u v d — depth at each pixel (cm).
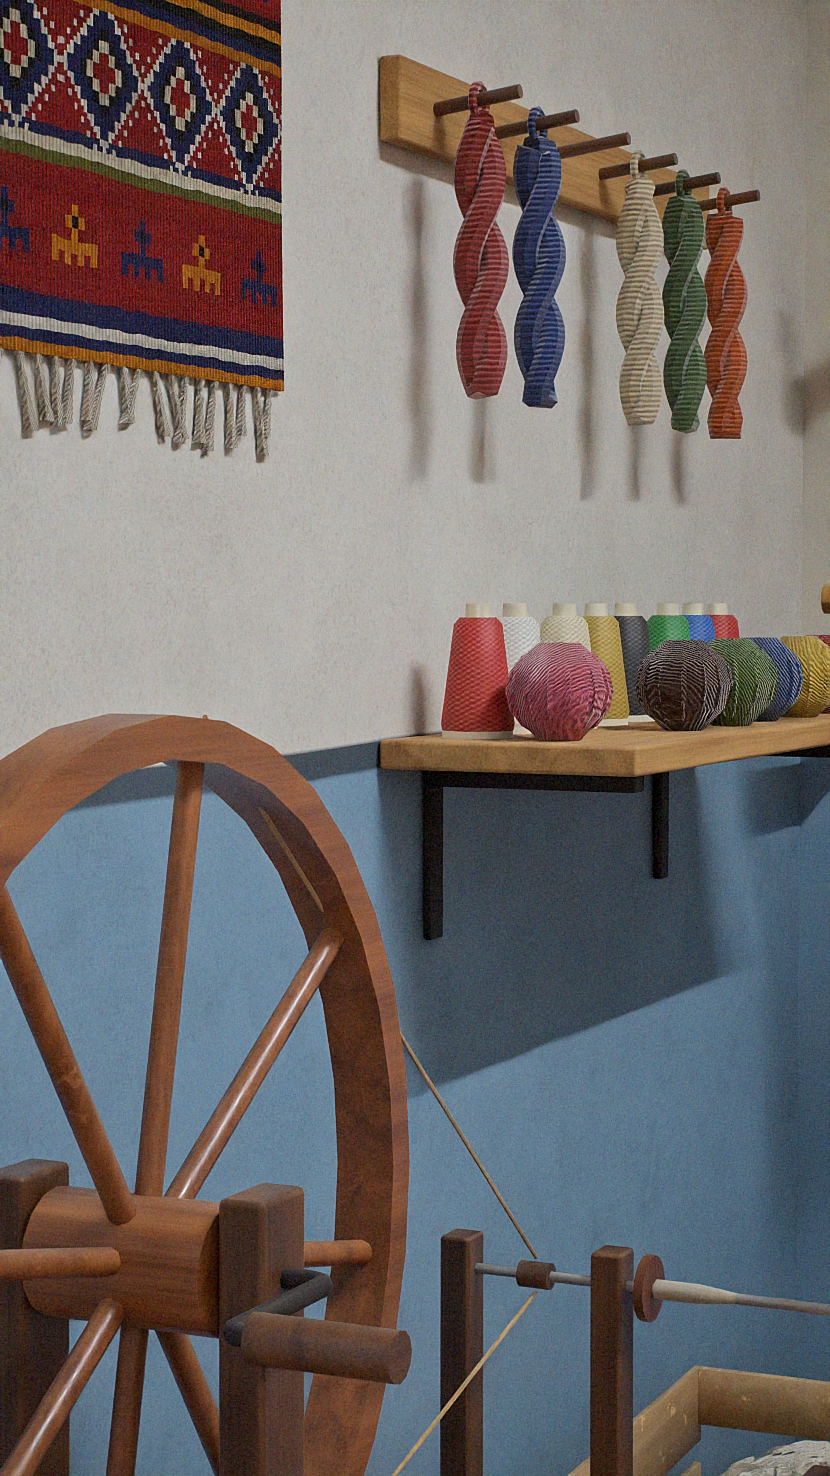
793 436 330.9
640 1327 288.9
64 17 181.1
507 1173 255.3
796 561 333.2
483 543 247.0
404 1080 173.5
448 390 239.4
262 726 209.5
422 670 235.7
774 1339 331.8
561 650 224.3
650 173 277.8
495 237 229.1
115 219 187.4
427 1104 238.7
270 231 207.7
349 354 221.7
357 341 222.9
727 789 311.3
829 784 335.0
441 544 238.7
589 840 272.5
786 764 331.4
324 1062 220.4
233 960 206.2
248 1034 208.6
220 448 202.6
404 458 231.5
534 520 257.8
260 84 205.8
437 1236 241.2
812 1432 283.6
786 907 332.6
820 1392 283.0
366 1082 172.2
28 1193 148.9
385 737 229.4
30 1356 149.5
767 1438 330.0
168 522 196.0
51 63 179.8
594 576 272.1
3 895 133.9
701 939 304.2
